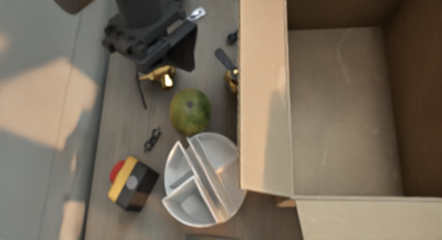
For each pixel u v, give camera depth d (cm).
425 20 44.4
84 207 57.7
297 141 55.2
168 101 60.3
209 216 53.8
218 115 58.5
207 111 53.9
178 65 43.3
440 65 41.0
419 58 46.1
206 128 58.1
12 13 39.4
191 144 52.5
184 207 54.6
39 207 45.3
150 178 53.1
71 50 52.4
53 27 47.6
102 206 56.9
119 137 59.7
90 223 56.4
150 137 59.0
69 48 51.8
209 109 54.4
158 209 55.6
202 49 62.1
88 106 58.3
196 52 62.1
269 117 30.5
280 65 35.0
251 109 27.1
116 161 58.6
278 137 31.9
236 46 61.4
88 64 58.0
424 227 28.6
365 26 58.4
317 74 57.7
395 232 28.3
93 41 59.6
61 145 50.2
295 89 57.5
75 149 54.3
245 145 25.4
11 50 39.4
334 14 55.2
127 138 59.5
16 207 40.8
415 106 47.2
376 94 55.5
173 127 58.9
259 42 30.4
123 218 55.9
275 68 33.5
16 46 40.2
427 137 44.1
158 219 55.2
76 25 53.7
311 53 58.8
